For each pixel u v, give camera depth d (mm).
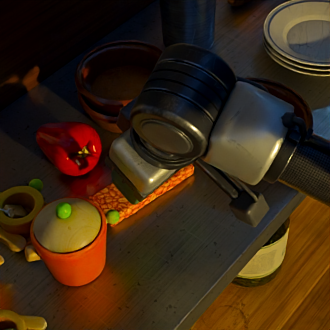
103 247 658
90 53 838
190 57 523
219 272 685
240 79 564
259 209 590
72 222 631
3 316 620
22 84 872
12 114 859
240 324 1074
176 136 518
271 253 1045
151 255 703
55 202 655
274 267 1083
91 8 909
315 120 827
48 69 898
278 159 519
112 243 715
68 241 627
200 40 906
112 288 678
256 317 1081
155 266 693
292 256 1157
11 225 694
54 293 677
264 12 983
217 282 679
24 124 845
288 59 866
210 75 524
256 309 1091
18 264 702
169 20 889
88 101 838
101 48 848
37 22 841
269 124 511
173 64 524
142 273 688
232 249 703
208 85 519
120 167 615
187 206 745
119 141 599
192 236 717
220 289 695
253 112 517
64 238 627
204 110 515
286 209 747
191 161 595
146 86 529
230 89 536
